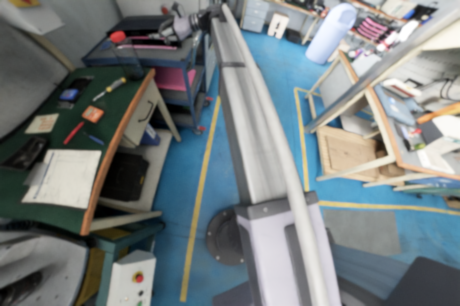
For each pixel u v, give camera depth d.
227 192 1.260
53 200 0.332
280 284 0.112
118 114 0.486
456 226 1.479
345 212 1.331
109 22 0.702
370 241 1.238
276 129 0.141
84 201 0.354
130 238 0.586
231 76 0.214
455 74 0.657
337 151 1.388
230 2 2.369
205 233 1.108
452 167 0.696
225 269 1.023
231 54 0.251
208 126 1.490
